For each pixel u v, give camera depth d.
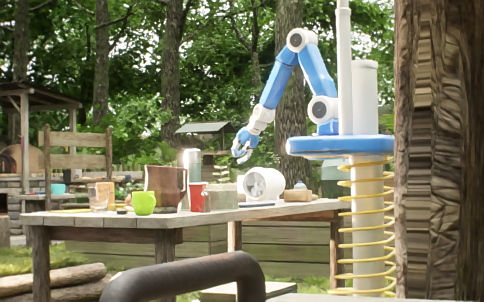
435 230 0.864
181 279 0.391
